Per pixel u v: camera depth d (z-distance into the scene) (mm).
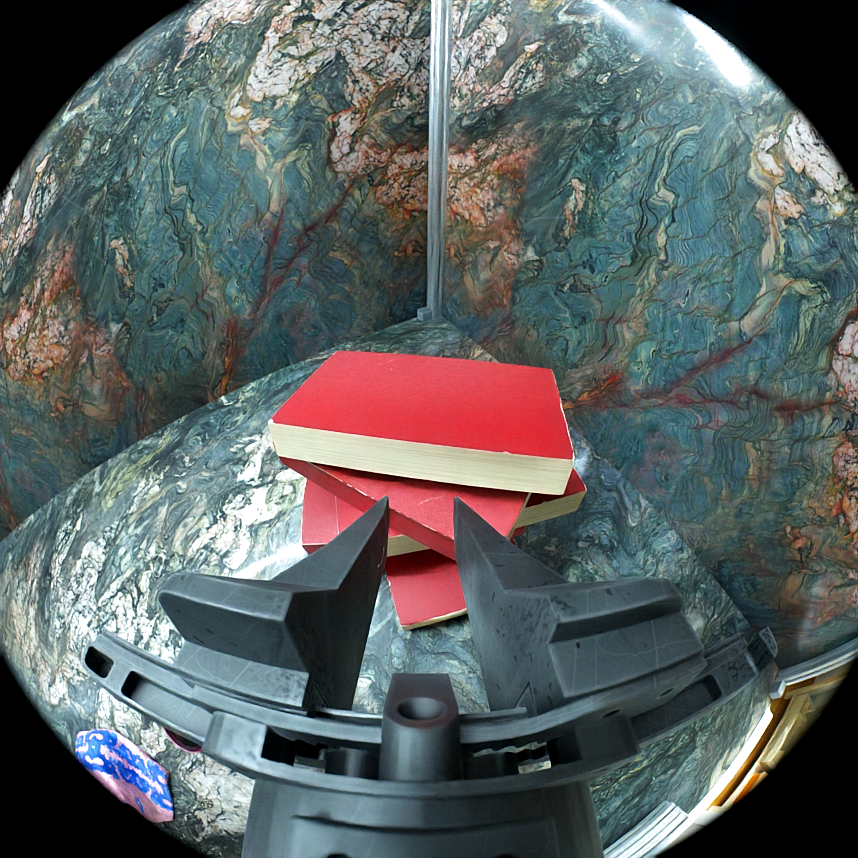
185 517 323
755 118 66
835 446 118
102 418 326
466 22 183
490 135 294
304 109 245
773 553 193
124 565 268
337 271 435
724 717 152
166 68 102
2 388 162
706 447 254
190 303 334
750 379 190
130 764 91
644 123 154
